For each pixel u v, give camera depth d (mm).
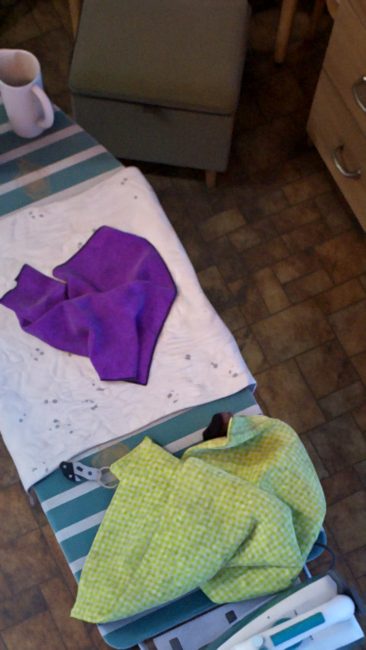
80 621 1966
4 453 2046
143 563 1045
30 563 1992
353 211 2114
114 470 1093
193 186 2197
